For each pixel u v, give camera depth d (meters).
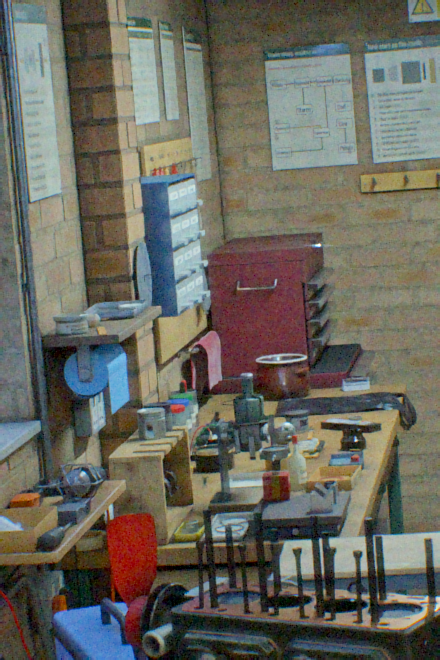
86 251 4.706
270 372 6.059
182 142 6.017
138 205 4.844
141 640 2.434
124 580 2.486
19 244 4.104
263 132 6.910
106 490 4.034
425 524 7.000
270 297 6.244
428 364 6.927
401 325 6.924
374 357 6.805
